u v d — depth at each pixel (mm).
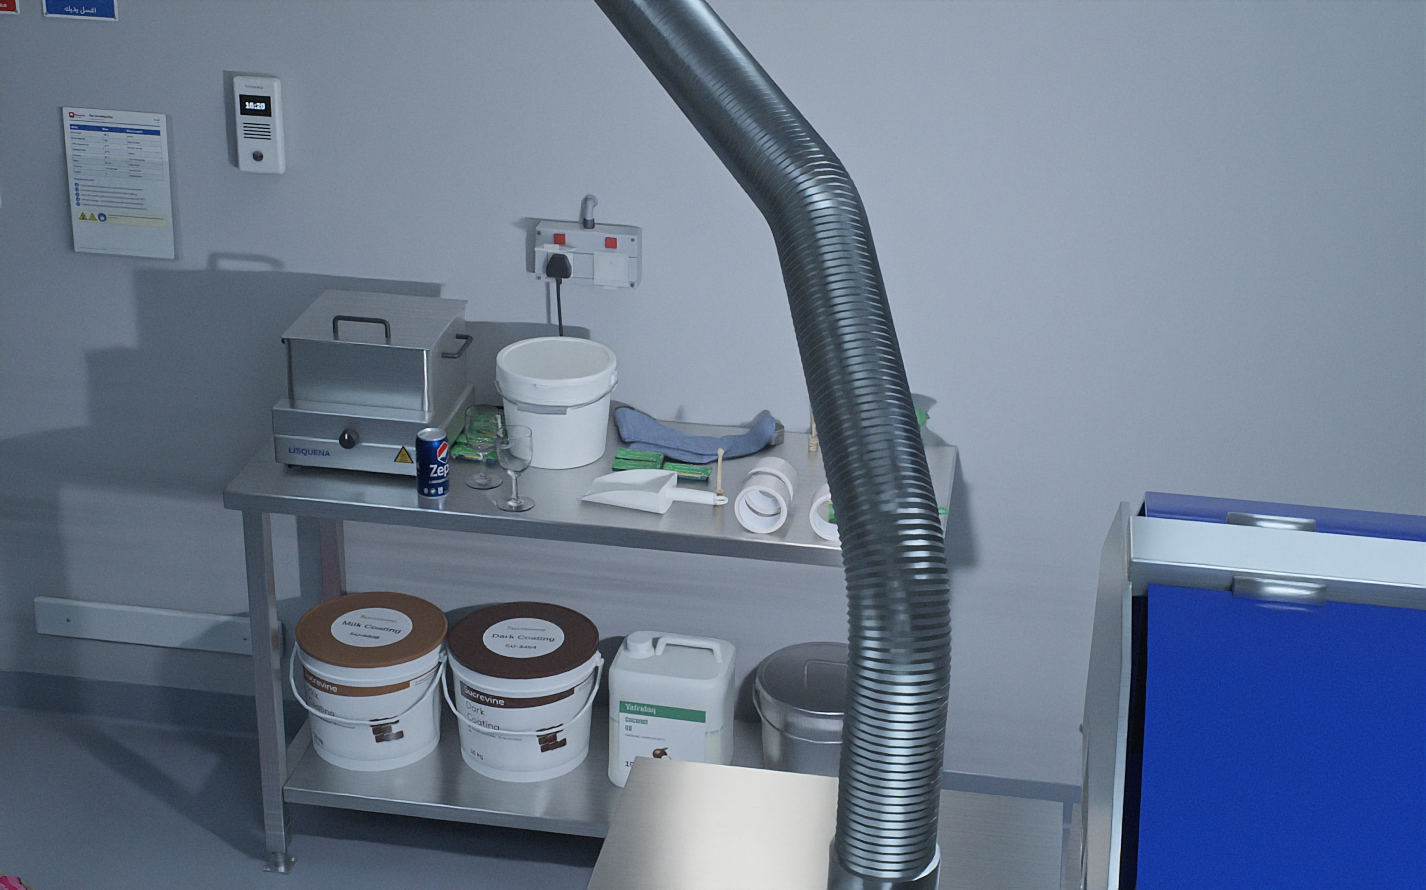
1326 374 4068
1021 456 4232
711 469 4068
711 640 4211
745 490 3832
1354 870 1534
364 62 4117
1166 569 1713
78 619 4704
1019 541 4307
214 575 4637
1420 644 1644
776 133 2324
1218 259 4011
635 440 4191
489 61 4077
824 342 2189
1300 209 3949
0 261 4412
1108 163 3971
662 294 4213
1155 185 3974
